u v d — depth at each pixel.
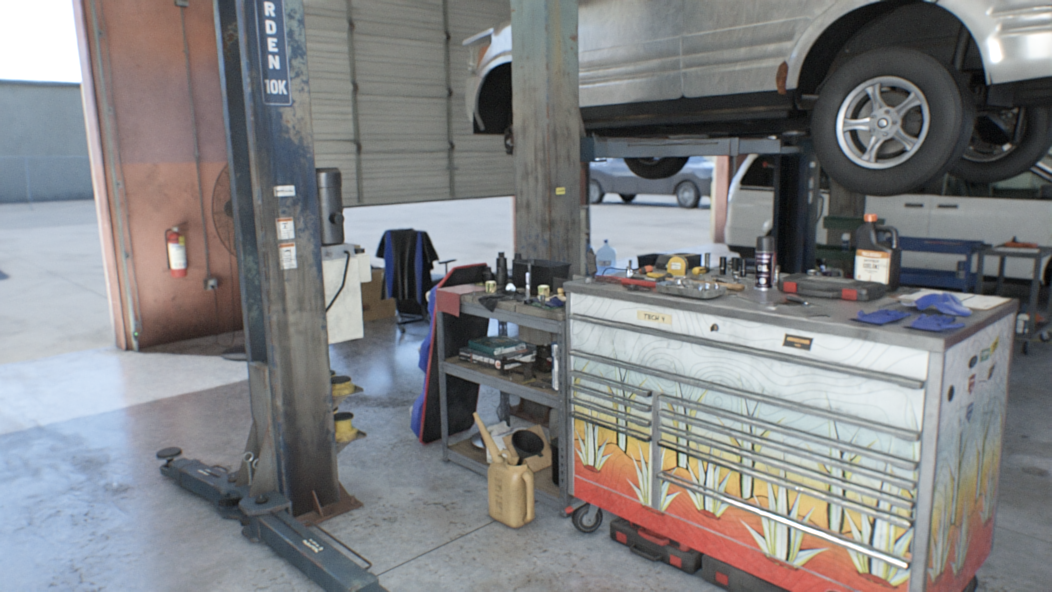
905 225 8.124
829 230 8.026
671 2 4.316
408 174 8.261
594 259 3.045
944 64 3.376
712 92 4.220
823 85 4.046
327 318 3.393
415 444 4.217
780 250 6.796
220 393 5.226
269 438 3.292
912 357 2.058
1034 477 3.630
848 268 7.932
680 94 4.375
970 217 7.650
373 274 7.447
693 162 22.114
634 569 2.901
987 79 3.240
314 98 7.383
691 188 21.082
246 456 3.384
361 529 3.261
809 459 2.302
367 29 7.645
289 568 2.961
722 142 4.202
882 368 2.123
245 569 2.960
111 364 6.047
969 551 2.439
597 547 3.069
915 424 2.078
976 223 7.616
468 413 4.361
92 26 6.015
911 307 2.396
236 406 4.940
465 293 3.678
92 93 6.071
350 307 3.470
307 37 7.260
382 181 8.031
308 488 3.376
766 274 2.738
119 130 6.239
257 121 3.018
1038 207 7.230
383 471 3.862
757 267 2.752
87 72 6.059
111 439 4.394
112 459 4.095
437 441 4.255
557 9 4.103
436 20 8.277
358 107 7.717
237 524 3.330
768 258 2.728
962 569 2.405
